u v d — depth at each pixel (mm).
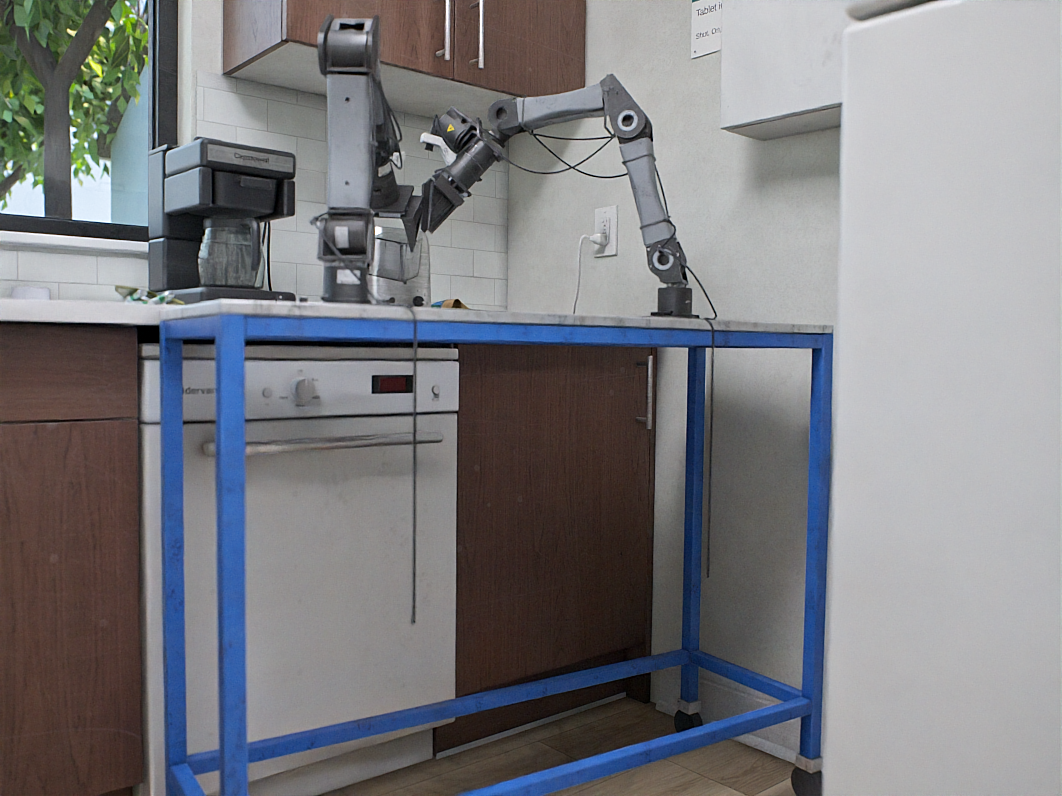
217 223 1726
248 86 2104
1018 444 847
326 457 1629
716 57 2054
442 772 1848
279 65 1993
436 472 1785
